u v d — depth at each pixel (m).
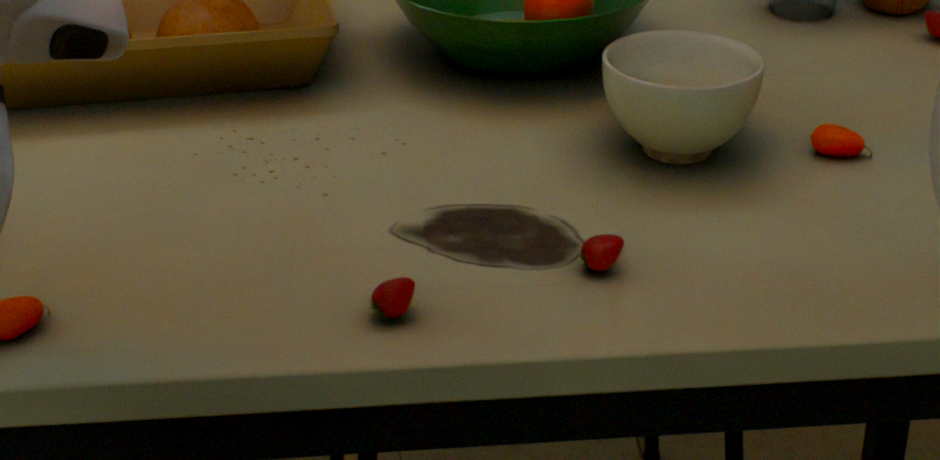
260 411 0.906
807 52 1.358
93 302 0.968
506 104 1.252
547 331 0.938
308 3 1.354
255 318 0.951
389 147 1.177
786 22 1.427
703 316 0.954
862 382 0.972
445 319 0.950
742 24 1.422
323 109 1.242
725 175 1.134
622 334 0.935
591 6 1.343
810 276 0.999
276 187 1.114
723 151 1.172
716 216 1.075
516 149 1.174
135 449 0.937
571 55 1.273
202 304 0.966
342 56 1.347
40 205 1.088
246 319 0.950
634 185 1.119
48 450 0.931
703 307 0.964
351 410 0.941
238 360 0.908
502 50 1.253
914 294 0.979
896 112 1.239
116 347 0.920
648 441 2.069
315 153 1.167
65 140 1.187
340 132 1.202
